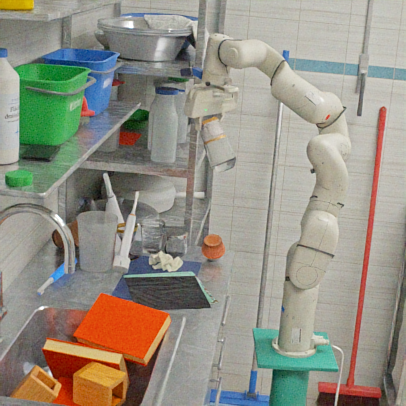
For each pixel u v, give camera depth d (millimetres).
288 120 3308
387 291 3478
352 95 3249
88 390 1905
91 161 2614
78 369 2033
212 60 2211
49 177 1649
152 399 1727
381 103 3246
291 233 3448
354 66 3215
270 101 3293
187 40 2818
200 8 2432
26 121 1865
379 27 3159
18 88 1699
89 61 2152
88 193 3115
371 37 3174
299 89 2083
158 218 2857
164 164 2632
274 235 3459
